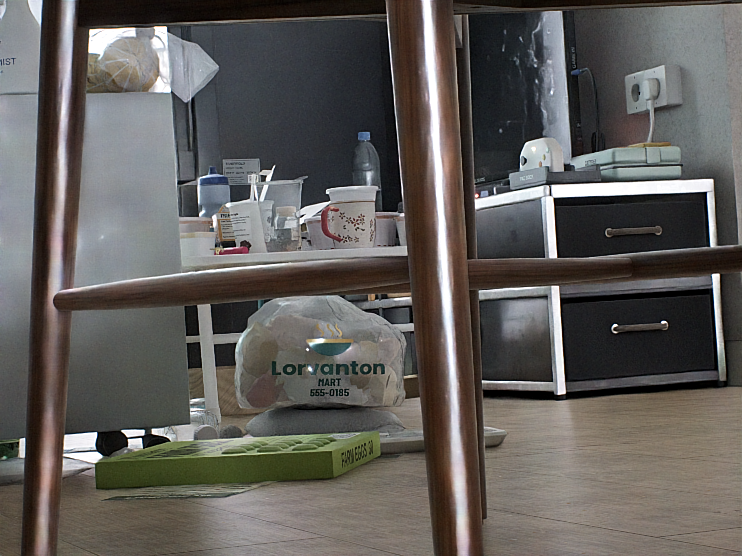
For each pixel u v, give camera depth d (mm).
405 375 4316
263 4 1293
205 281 1163
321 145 5100
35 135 2445
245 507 1881
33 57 2461
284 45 5073
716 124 3751
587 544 1424
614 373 3643
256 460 2165
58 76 1309
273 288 1111
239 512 1834
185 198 4957
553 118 4121
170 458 2188
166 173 2508
